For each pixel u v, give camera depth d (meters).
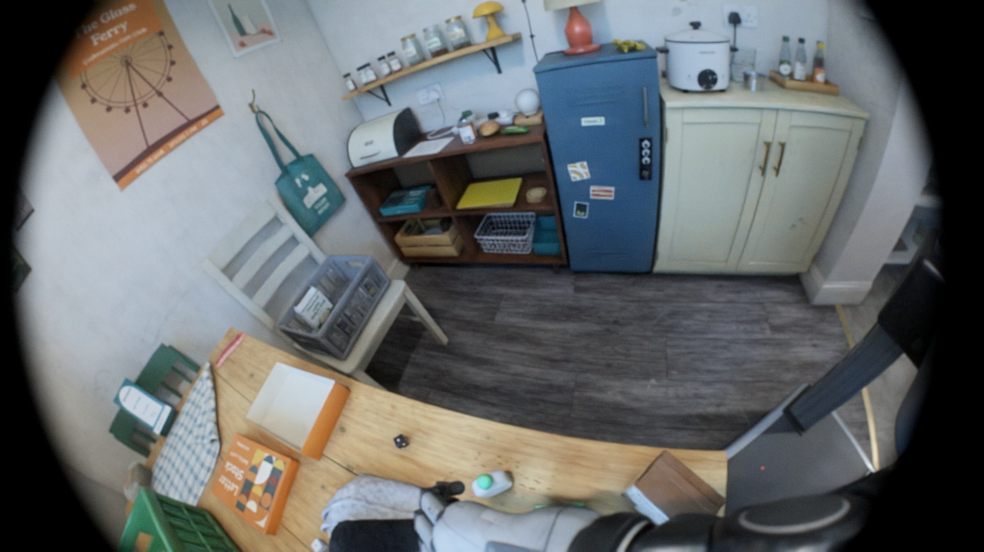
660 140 0.949
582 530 0.113
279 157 1.111
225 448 0.486
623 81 0.777
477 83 1.263
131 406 0.493
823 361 0.731
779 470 0.456
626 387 1.031
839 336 0.746
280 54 1.052
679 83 0.782
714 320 1.073
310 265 1.324
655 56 0.684
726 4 0.664
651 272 1.367
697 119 0.765
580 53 0.854
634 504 0.248
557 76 0.837
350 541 0.262
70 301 0.417
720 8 0.686
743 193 0.865
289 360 0.636
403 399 0.483
